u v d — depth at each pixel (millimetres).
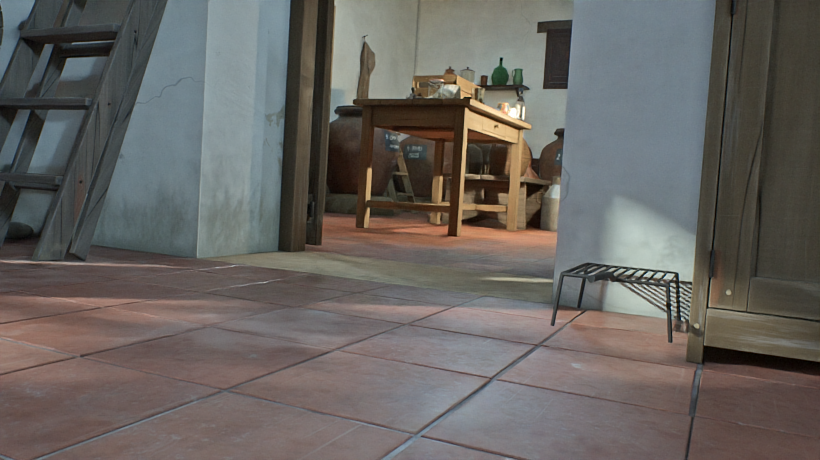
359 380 860
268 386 811
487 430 706
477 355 1033
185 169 2063
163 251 2111
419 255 2572
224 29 2082
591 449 670
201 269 1814
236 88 2153
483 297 1634
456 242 3370
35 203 2370
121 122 1894
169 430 653
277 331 1114
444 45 8228
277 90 2347
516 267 2351
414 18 8292
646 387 911
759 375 1014
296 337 1079
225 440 636
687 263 1454
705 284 1058
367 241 3091
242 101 2184
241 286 1563
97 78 2222
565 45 7535
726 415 807
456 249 2950
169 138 2089
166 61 2087
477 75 8052
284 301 1399
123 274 1637
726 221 1043
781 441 727
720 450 689
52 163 2326
